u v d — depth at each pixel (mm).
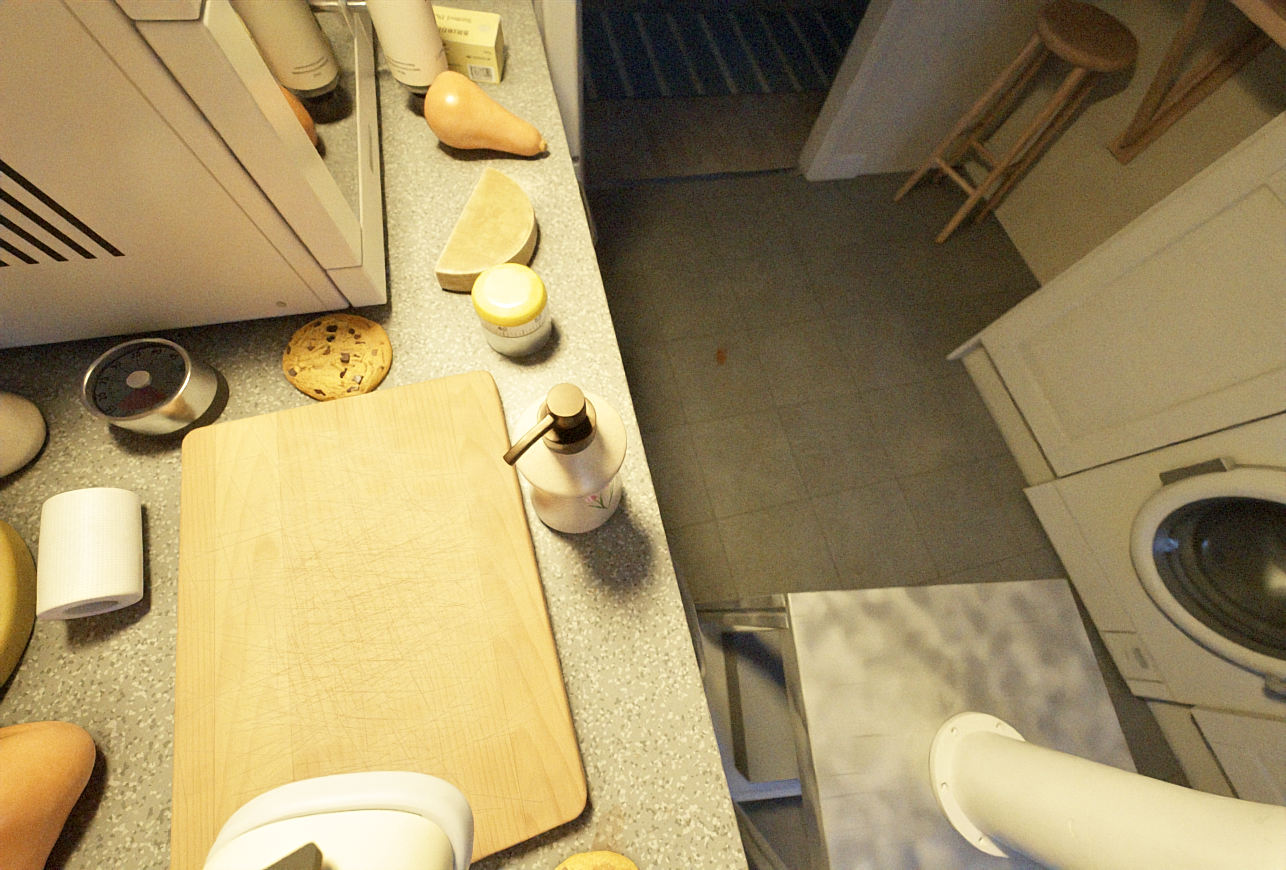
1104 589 1272
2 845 235
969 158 2003
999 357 1429
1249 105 1232
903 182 1950
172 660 308
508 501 350
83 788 267
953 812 467
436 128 466
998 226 1915
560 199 497
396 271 440
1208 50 1285
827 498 1381
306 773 277
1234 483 953
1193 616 1062
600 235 1658
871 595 549
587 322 443
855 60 1523
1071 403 1255
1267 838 262
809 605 536
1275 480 901
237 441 344
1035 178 1767
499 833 277
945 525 1392
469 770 286
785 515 1347
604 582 357
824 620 532
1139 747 1219
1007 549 1385
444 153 503
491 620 319
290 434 350
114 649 307
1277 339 884
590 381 420
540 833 280
